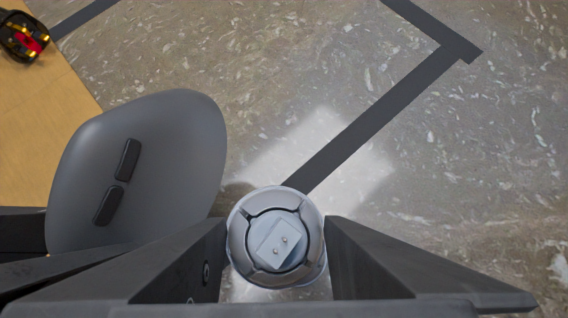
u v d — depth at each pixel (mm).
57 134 317
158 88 334
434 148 288
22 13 326
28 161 309
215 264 121
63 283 59
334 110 309
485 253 253
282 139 302
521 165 277
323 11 355
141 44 357
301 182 285
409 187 277
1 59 358
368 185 280
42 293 54
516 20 332
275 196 146
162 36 359
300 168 290
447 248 257
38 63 352
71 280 61
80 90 335
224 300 255
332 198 278
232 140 306
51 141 315
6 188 300
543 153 279
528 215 261
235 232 142
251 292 256
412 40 332
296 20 353
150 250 83
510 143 284
